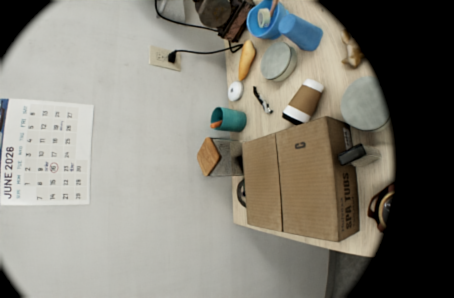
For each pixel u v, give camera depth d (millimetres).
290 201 361
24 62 467
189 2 736
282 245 818
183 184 642
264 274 759
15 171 442
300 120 404
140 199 577
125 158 570
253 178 458
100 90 557
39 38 487
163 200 607
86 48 547
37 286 431
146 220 578
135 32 621
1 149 430
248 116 628
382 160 284
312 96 380
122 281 529
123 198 556
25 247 434
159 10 625
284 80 494
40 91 484
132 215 562
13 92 452
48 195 472
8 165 435
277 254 800
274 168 400
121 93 583
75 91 526
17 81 457
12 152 442
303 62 437
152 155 606
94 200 522
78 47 537
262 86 570
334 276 1002
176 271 601
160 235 592
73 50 530
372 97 274
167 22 679
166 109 643
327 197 295
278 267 798
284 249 822
